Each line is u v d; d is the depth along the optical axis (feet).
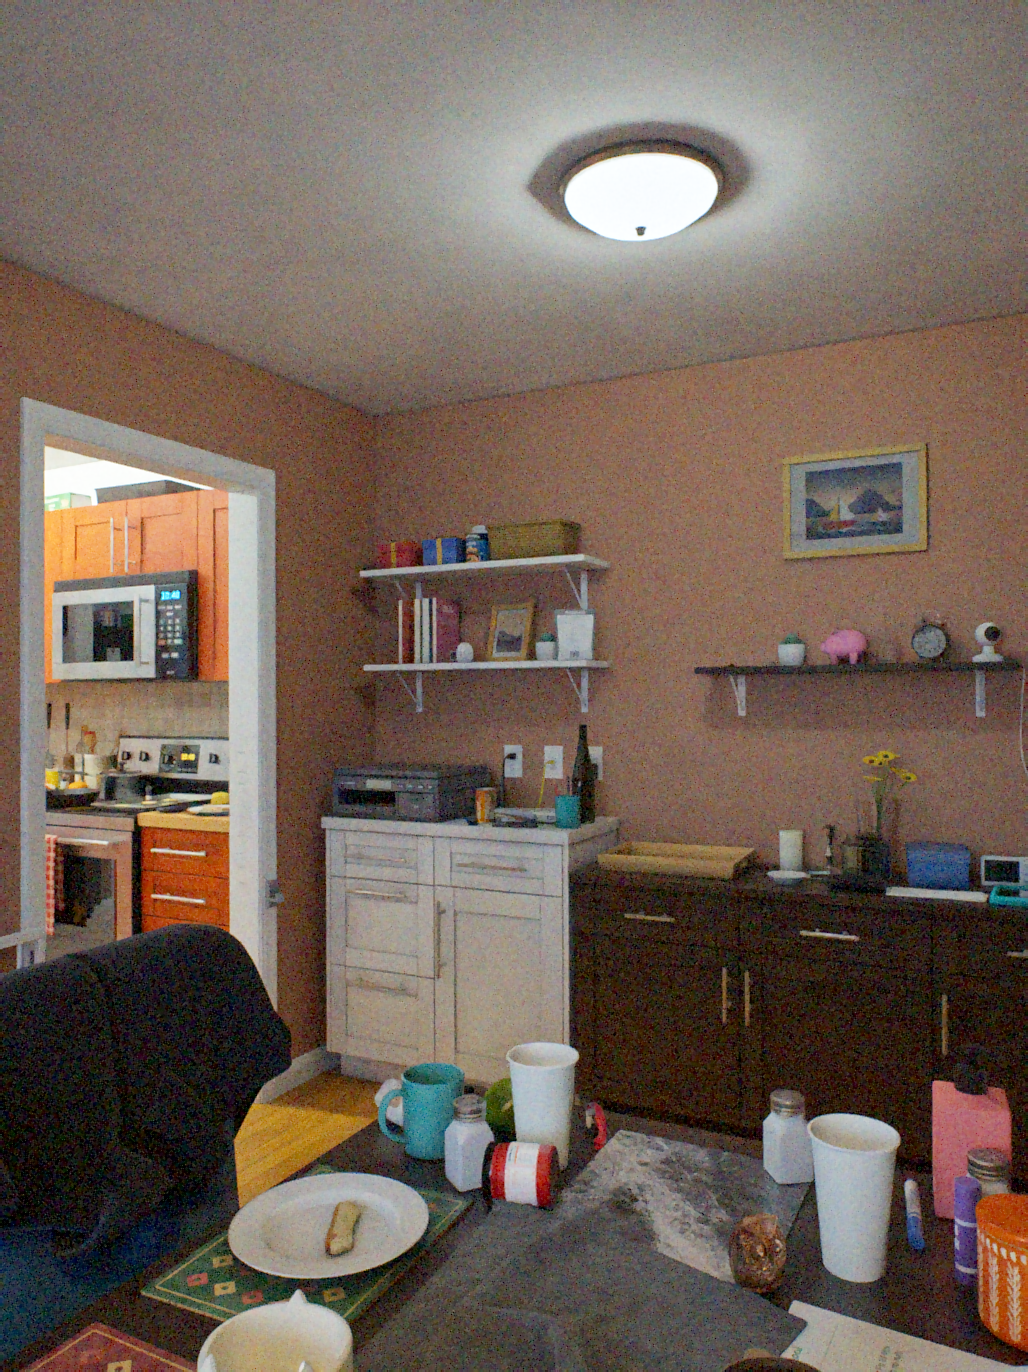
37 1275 3.530
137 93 5.906
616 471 11.277
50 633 13.858
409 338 9.976
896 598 9.917
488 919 10.437
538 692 11.713
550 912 10.086
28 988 3.697
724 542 10.710
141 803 12.815
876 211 7.399
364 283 8.643
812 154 6.614
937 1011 8.408
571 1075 4.029
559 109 6.093
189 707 14.199
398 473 12.619
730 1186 3.877
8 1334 3.424
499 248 7.982
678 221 6.986
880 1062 8.635
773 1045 9.054
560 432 11.596
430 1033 10.729
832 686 10.194
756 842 10.542
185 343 9.920
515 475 11.862
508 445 11.906
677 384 10.955
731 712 10.669
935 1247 3.455
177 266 8.280
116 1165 3.753
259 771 10.814
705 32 5.390
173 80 5.784
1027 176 6.906
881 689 9.978
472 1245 3.470
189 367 9.965
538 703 11.712
